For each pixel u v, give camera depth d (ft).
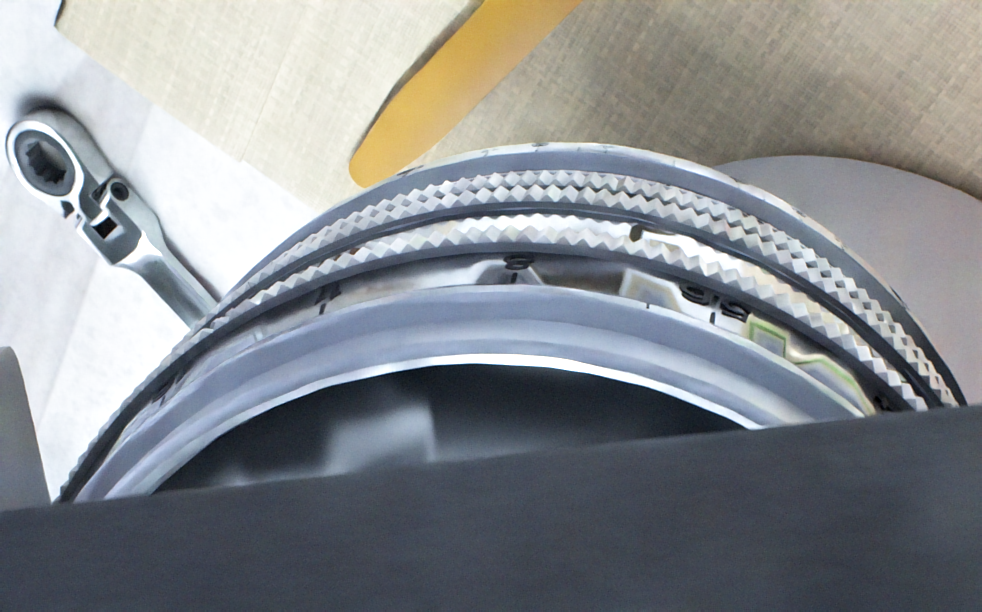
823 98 1.455
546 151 0.341
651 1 1.470
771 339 0.263
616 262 0.270
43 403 2.086
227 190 1.781
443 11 1.557
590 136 1.568
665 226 0.298
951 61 1.393
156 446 0.262
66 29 1.737
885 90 1.429
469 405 0.257
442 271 0.267
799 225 0.340
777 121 1.484
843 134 1.466
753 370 0.255
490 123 1.603
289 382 0.249
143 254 1.844
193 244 1.842
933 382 0.305
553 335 0.248
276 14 1.623
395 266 0.273
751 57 1.461
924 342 0.343
